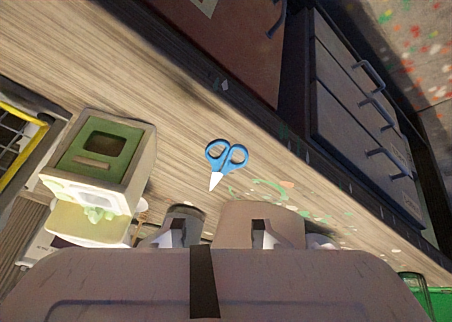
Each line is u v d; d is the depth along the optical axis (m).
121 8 0.213
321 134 0.481
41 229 0.444
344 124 0.579
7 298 0.119
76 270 0.135
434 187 1.065
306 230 0.506
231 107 0.265
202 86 0.247
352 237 0.498
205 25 0.385
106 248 0.153
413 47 1.033
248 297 0.122
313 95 0.541
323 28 0.734
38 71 0.264
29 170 0.269
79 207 0.293
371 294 0.125
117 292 0.123
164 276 0.133
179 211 0.483
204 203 0.477
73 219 0.285
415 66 1.096
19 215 0.631
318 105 0.518
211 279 0.123
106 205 0.281
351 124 0.610
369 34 1.019
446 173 1.650
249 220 0.412
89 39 0.222
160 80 0.247
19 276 0.594
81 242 0.418
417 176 1.043
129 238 0.387
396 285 0.126
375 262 0.145
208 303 0.107
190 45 0.338
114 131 0.292
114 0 0.211
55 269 0.136
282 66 0.686
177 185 0.433
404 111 1.300
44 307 0.115
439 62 1.066
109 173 0.263
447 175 1.665
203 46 0.364
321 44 0.684
